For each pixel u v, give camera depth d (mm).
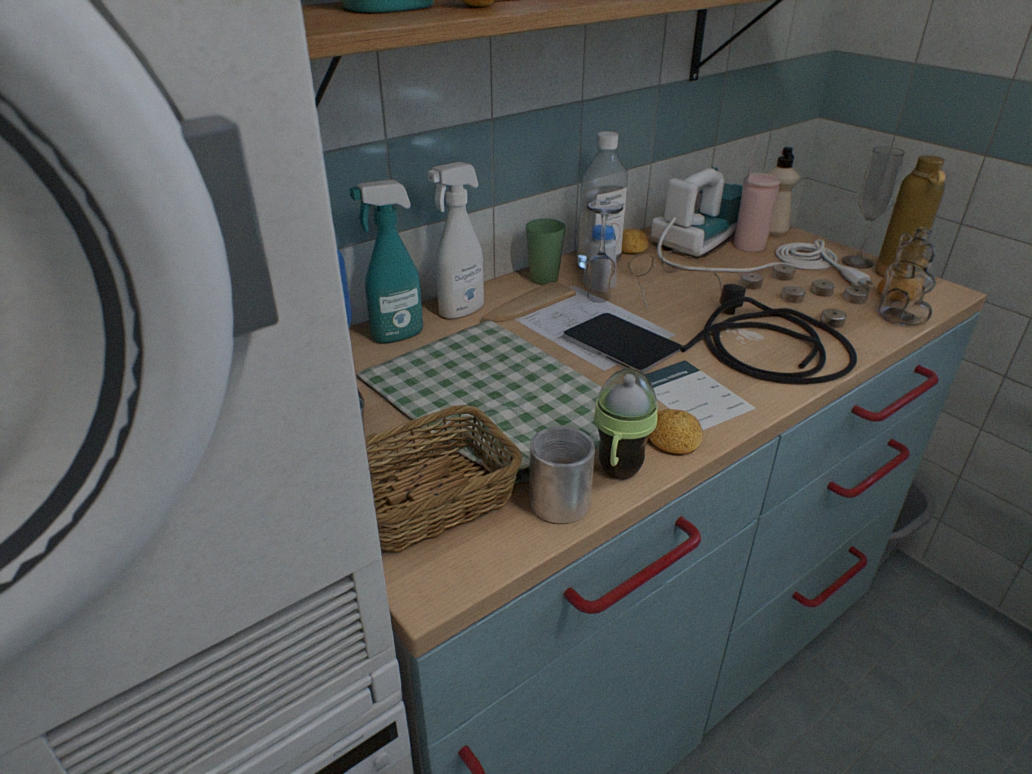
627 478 911
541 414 1012
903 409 1315
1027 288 1567
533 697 929
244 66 396
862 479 1351
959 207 1619
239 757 645
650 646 1089
